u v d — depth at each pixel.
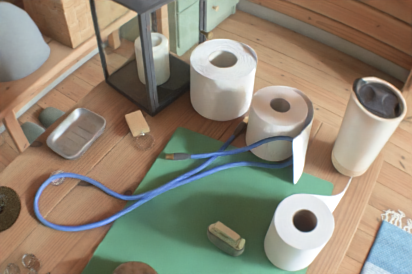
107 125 0.635
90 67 1.742
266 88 0.577
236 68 0.590
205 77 0.579
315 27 1.864
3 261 0.465
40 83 1.037
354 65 1.791
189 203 0.538
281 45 1.870
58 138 0.607
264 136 0.552
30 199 0.535
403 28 1.537
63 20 1.033
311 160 0.593
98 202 0.538
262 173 0.573
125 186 0.558
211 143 0.609
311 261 0.466
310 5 1.788
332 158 0.580
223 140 0.617
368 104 0.467
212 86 0.586
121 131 0.627
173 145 0.606
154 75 0.585
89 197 0.543
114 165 0.582
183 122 0.641
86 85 1.659
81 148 0.597
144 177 0.566
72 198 0.541
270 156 0.579
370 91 0.484
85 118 0.637
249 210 0.532
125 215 0.523
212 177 0.568
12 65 0.990
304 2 1.797
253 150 0.591
